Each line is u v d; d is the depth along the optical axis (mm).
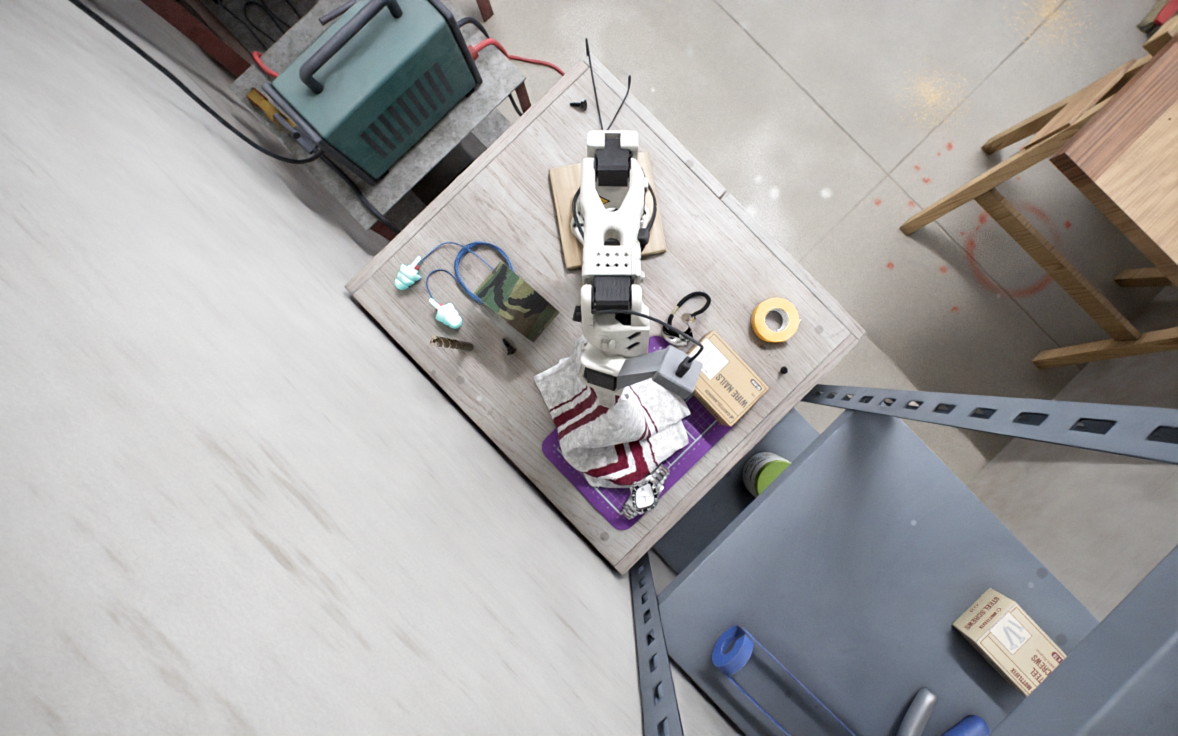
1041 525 1266
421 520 434
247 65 1153
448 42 880
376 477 430
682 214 744
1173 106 868
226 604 239
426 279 740
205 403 333
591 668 471
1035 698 241
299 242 775
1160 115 868
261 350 441
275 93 831
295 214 884
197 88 1038
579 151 747
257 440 346
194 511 264
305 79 797
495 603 426
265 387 403
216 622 228
